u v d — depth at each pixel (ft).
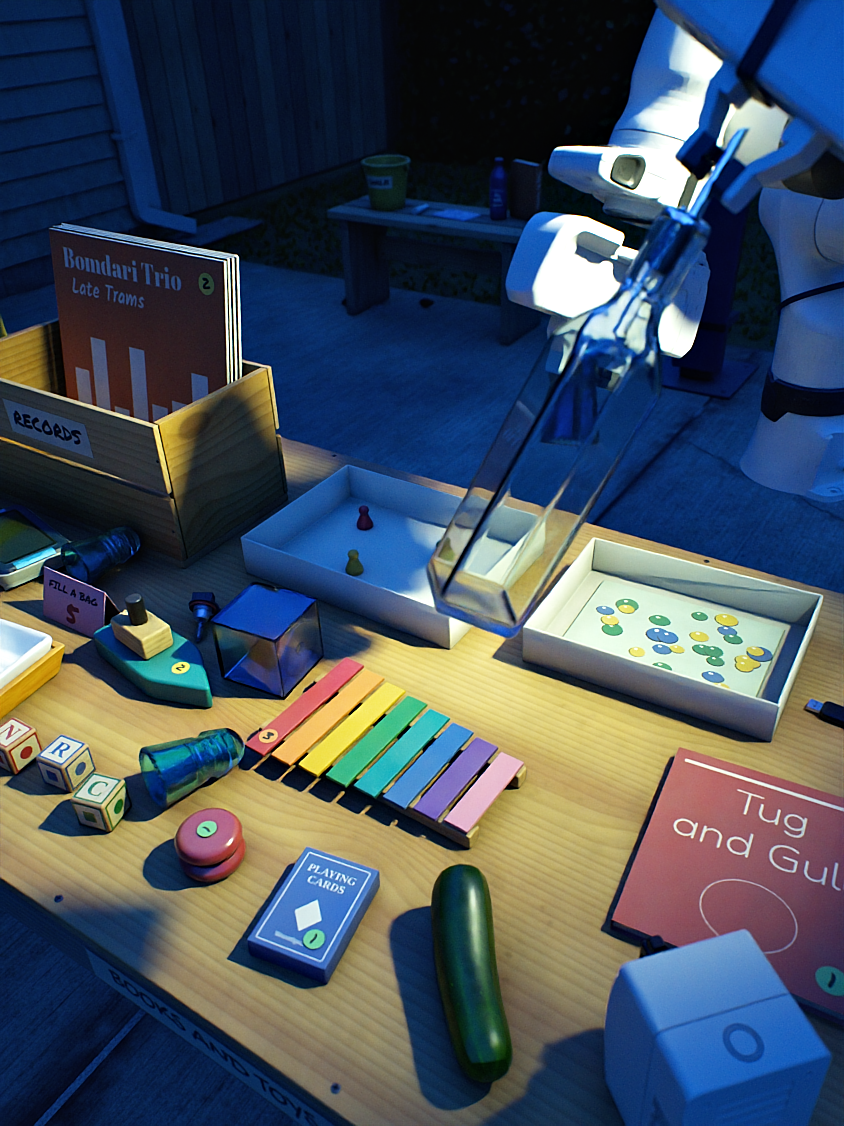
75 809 2.646
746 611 3.378
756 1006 1.734
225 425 3.708
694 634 3.245
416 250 12.944
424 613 3.251
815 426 3.909
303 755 2.838
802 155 1.494
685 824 2.562
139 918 2.431
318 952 2.258
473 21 19.863
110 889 2.508
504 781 2.672
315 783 2.785
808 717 2.940
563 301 2.456
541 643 3.123
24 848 2.634
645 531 8.365
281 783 2.791
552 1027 2.153
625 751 2.846
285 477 4.124
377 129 21.903
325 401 10.955
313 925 2.319
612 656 2.995
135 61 16.119
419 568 3.684
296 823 2.664
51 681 3.220
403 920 2.392
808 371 3.816
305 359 12.055
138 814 2.716
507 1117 2.001
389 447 9.920
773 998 1.745
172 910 2.446
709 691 2.871
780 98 1.484
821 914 2.326
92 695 3.151
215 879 2.491
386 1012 2.196
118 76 14.752
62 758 2.758
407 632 3.354
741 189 1.538
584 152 2.341
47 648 3.153
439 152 21.727
